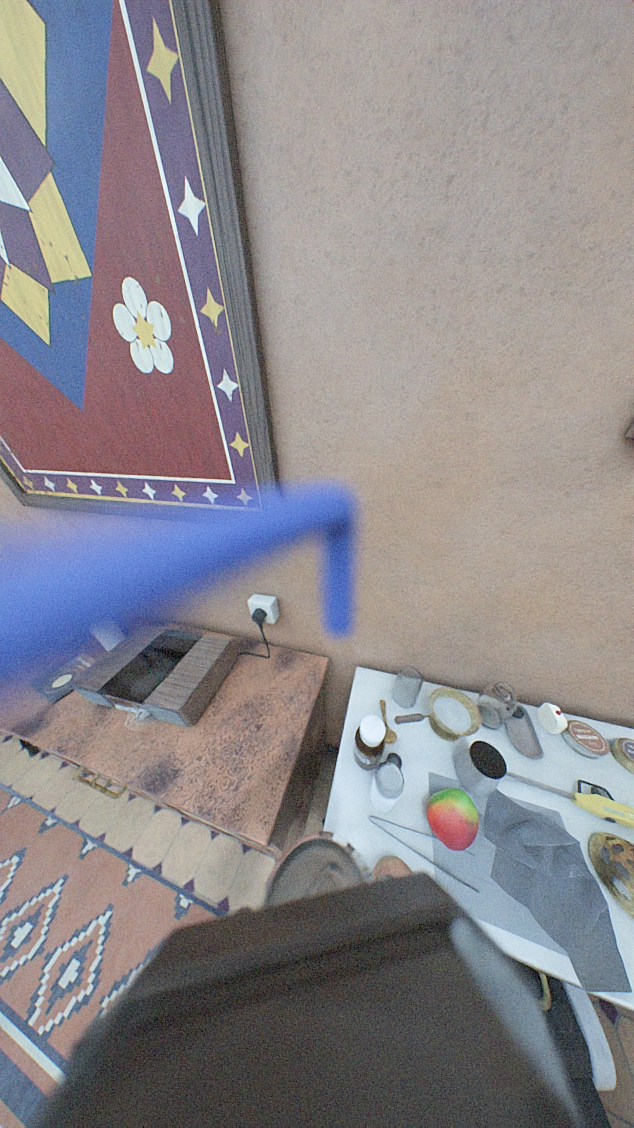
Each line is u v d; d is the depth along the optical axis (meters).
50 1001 0.673
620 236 0.228
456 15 0.193
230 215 0.271
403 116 0.223
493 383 0.306
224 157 0.250
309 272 0.294
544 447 0.328
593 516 0.357
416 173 0.238
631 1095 0.577
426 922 0.064
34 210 0.323
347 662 0.730
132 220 0.303
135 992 0.057
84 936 0.759
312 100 0.230
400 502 0.420
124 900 0.817
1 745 1.226
